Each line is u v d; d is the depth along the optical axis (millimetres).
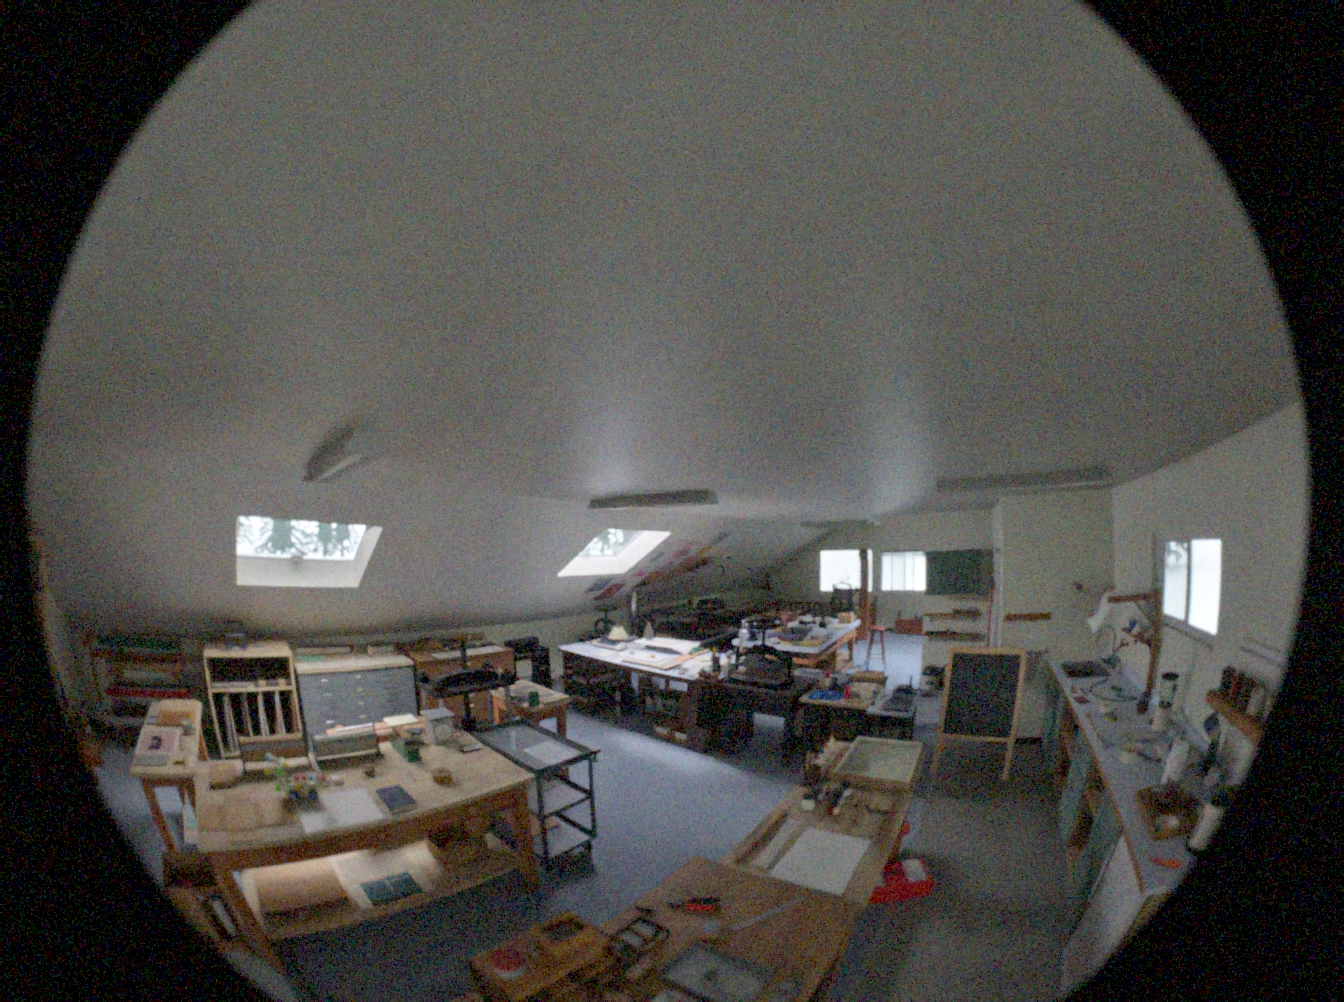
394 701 3790
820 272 603
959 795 2689
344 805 1414
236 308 529
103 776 967
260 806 1134
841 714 3508
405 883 1578
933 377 976
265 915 879
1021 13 131
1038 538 3464
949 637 5504
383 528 3165
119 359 512
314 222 400
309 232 415
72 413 653
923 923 1441
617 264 601
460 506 3448
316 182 334
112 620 1821
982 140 294
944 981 965
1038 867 1511
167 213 252
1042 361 787
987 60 197
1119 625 2639
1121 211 297
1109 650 2787
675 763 3949
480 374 1009
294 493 2389
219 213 307
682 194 454
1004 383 953
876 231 489
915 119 296
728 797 3261
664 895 1200
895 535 9995
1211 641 1120
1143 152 195
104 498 1299
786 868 1335
